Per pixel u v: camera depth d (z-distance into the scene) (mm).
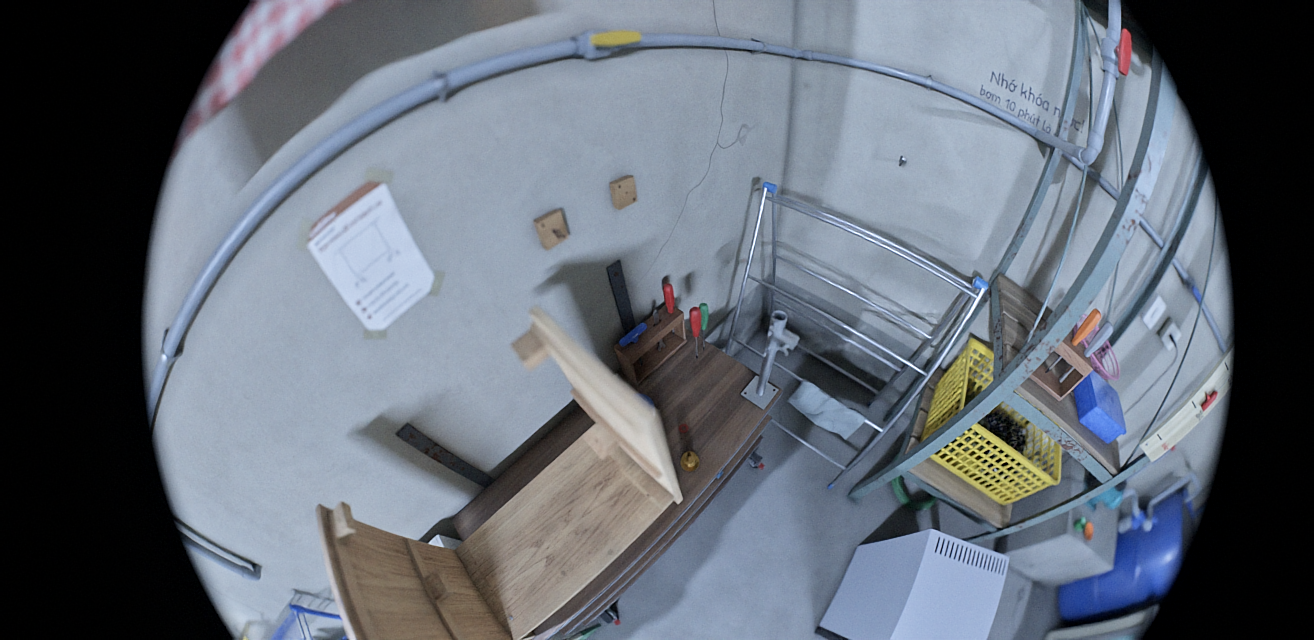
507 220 451
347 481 319
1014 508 822
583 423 810
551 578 460
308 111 102
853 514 1096
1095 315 236
